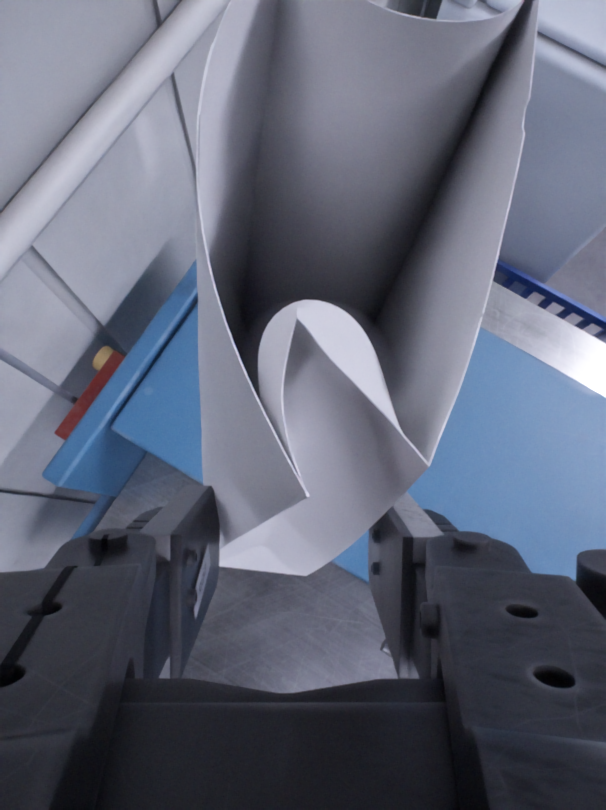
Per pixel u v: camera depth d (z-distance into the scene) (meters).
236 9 0.066
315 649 0.545
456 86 0.077
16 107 0.322
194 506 0.093
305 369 0.081
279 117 0.095
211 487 0.109
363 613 0.556
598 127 0.828
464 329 0.058
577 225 1.019
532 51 0.066
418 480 0.444
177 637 0.078
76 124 0.364
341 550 0.131
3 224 0.339
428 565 0.065
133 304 0.592
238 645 0.541
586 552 0.070
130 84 0.370
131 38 0.377
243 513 0.076
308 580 0.560
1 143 0.325
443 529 0.096
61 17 0.317
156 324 0.458
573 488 0.452
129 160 0.449
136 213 0.501
